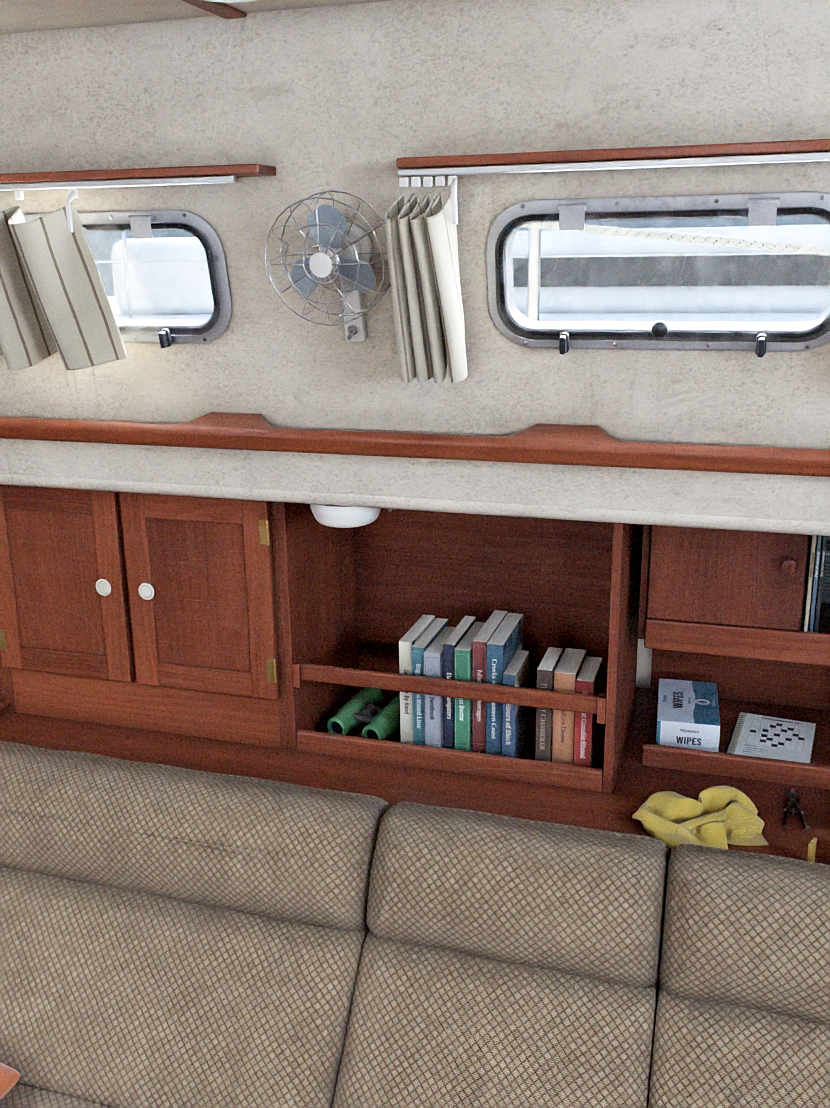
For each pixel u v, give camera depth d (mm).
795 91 1216
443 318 1333
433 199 1307
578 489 1520
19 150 1542
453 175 1373
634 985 1495
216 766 1911
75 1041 1631
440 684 1844
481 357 1474
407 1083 1493
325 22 1335
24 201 1577
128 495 1910
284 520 1846
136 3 1299
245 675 1937
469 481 1566
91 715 2093
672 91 1254
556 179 1337
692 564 1756
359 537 2187
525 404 1486
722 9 1201
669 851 1583
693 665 2165
